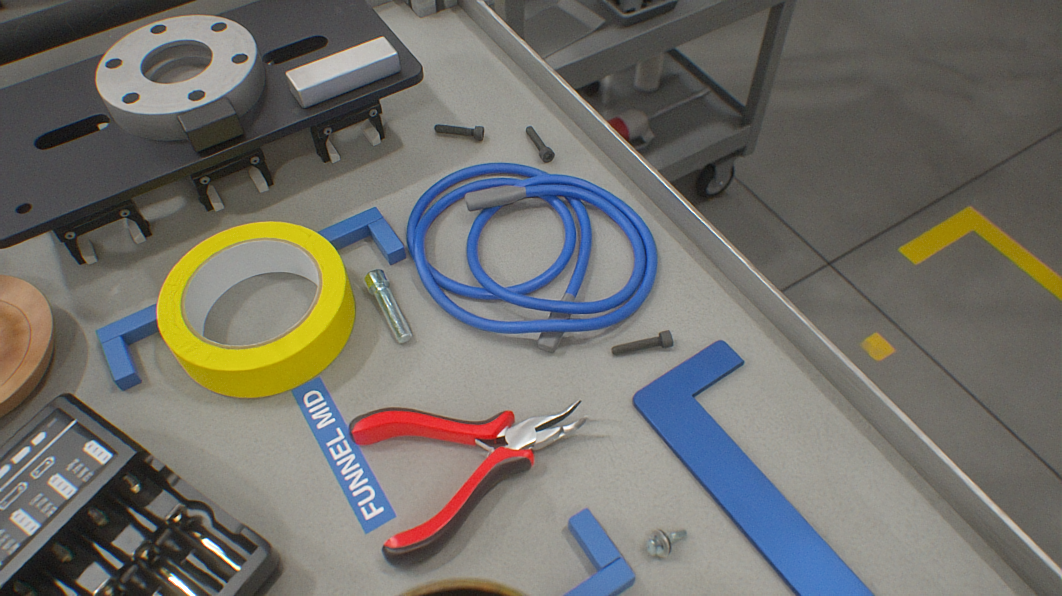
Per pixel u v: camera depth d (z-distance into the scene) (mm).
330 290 466
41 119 507
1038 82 2017
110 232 534
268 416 452
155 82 524
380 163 572
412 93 617
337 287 468
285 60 578
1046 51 2092
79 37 644
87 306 498
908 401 1474
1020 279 1642
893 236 1712
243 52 511
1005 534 391
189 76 528
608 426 448
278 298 501
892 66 2054
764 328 486
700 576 398
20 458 394
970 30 2146
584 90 1658
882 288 1630
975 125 1921
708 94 1645
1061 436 1430
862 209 1759
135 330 475
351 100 516
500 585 250
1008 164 1842
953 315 1589
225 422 450
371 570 400
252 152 524
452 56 644
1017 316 1587
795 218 1744
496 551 406
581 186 544
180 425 449
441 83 624
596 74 1234
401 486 427
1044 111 1951
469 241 519
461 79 627
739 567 401
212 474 431
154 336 485
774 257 1679
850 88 2002
